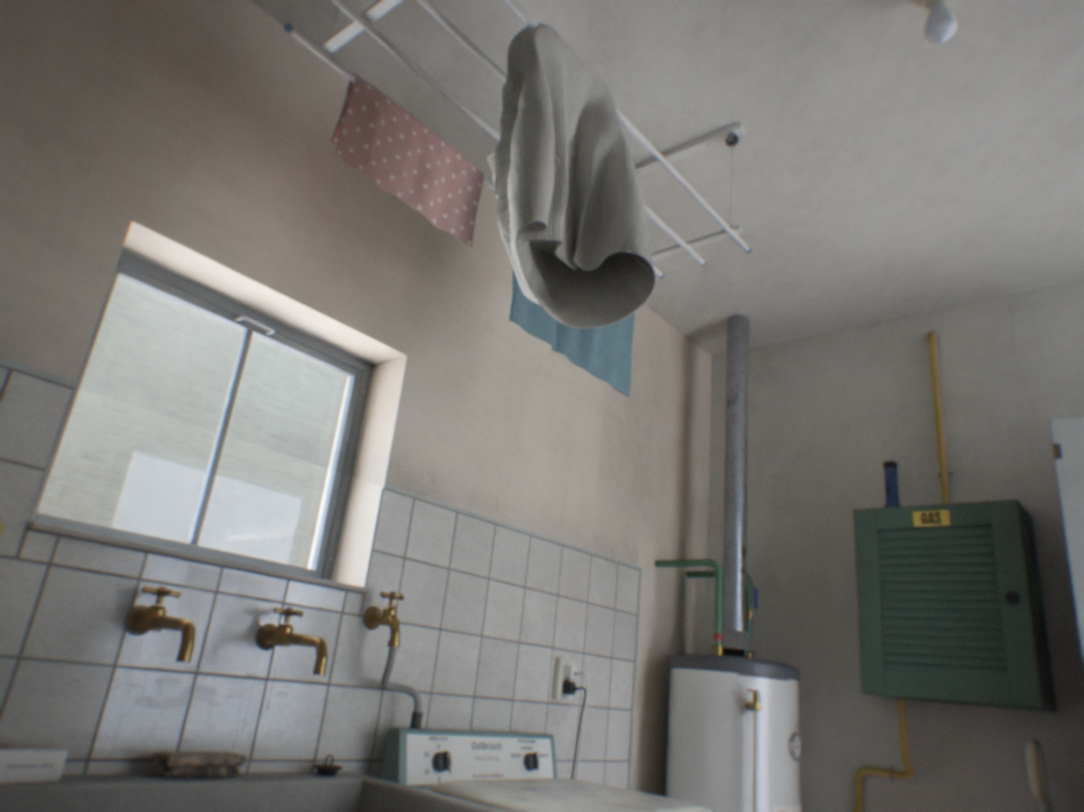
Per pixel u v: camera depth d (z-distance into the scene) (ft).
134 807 4.043
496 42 5.917
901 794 7.608
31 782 3.767
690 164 7.027
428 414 6.523
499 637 6.763
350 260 6.132
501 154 4.181
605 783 7.582
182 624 4.102
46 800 3.751
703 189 7.349
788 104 6.213
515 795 4.996
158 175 5.016
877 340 9.353
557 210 4.073
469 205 5.552
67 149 4.605
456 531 6.564
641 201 4.337
